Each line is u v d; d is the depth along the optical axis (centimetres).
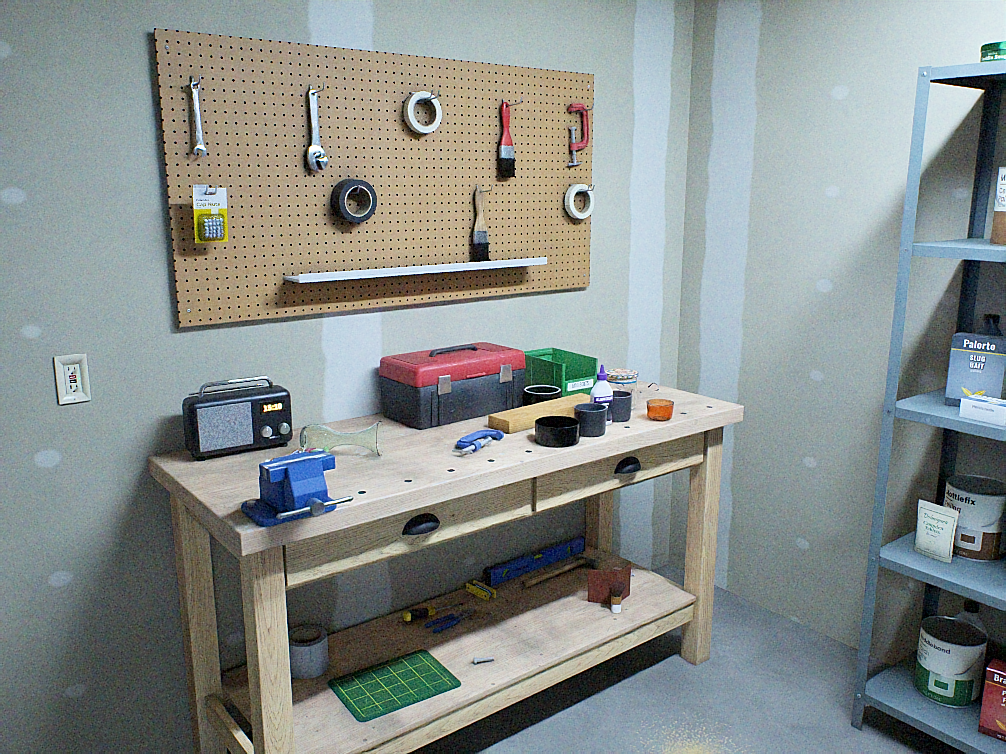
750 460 315.4
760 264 300.4
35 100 186.9
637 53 294.5
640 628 262.5
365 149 235.0
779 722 251.7
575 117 279.3
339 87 227.2
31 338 194.7
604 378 238.7
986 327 234.7
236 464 208.5
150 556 220.5
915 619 272.8
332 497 186.9
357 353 247.5
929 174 250.4
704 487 267.4
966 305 246.6
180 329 215.0
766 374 304.7
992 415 210.2
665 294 325.3
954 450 255.1
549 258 283.1
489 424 239.1
